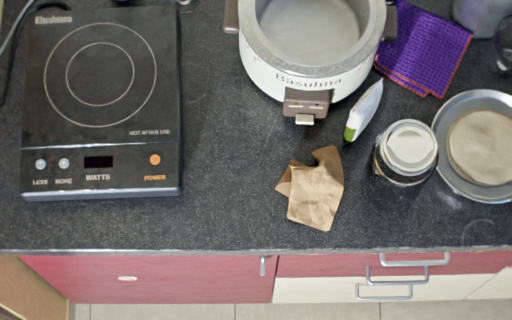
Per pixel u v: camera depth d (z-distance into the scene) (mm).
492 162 1525
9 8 1648
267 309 2327
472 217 1522
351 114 1423
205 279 1927
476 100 1570
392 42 1493
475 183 1515
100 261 1741
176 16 1576
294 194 1500
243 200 1529
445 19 1629
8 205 1521
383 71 1602
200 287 2020
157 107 1517
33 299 1887
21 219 1513
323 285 2014
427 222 1519
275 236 1508
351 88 1537
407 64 1603
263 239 1506
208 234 1508
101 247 1499
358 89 1599
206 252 1512
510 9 1532
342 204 1528
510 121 1551
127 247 1500
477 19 1570
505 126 1547
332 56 1549
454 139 1536
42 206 1521
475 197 1506
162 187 1471
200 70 1608
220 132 1569
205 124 1574
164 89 1528
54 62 1543
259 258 1724
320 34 1563
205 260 1737
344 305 2332
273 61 1432
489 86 1604
